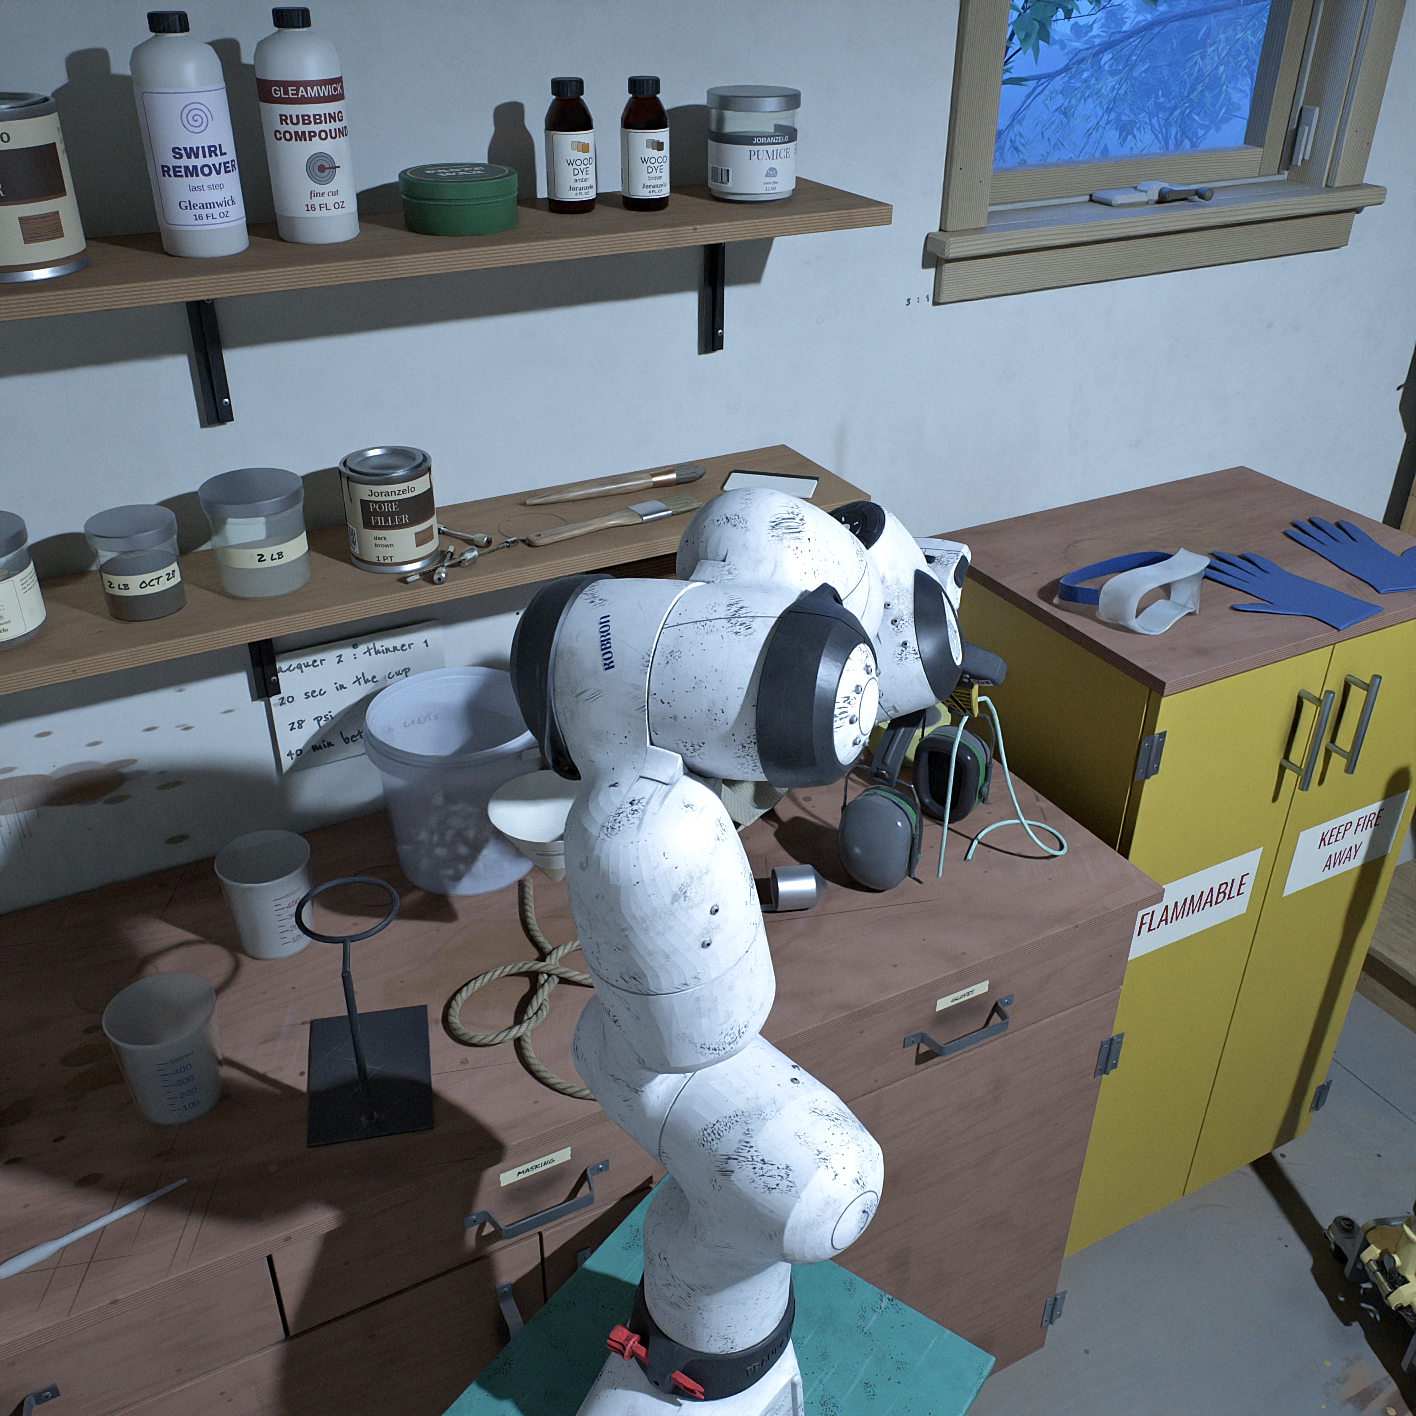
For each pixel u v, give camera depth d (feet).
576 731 2.556
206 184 3.684
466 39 4.265
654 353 5.074
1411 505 7.471
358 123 4.227
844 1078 4.667
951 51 5.090
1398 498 7.723
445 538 4.660
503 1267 4.263
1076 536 6.111
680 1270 3.138
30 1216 3.724
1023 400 6.047
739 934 2.565
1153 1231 7.244
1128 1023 6.058
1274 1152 7.707
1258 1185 7.509
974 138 5.248
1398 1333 6.739
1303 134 6.291
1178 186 6.041
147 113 3.594
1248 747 5.513
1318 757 5.801
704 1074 2.960
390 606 4.300
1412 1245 6.324
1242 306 6.431
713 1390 3.275
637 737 2.501
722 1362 3.261
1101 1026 5.319
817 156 5.024
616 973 2.559
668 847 2.405
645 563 5.368
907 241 5.379
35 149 3.433
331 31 4.075
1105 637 5.277
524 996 4.482
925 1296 5.632
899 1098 4.881
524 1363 3.739
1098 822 5.574
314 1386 4.097
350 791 5.312
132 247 3.881
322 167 3.834
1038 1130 5.454
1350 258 6.634
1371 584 5.685
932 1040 4.718
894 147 5.160
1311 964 6.633
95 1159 3.892
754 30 4.693
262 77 3.731
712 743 2.450
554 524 4.771
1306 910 6.363
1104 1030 5.344
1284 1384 6.503
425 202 3.994
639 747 2.504
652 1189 4.250
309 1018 4.386
